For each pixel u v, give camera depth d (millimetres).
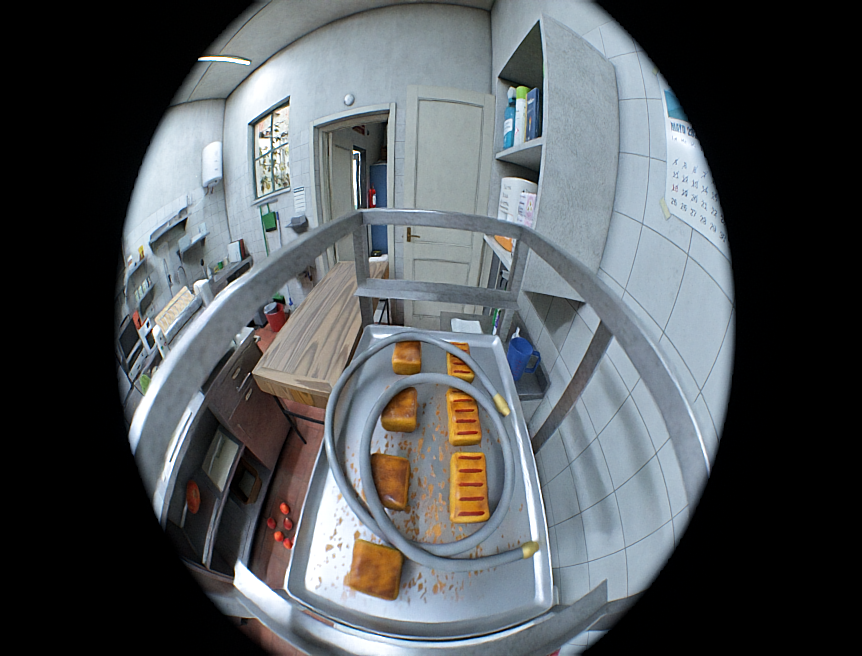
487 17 600
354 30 727
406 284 390
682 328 104
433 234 1749
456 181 1498
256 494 694
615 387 298
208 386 485
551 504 434
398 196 1733
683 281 97
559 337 584
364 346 406
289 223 1854
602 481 258
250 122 1084
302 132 1327
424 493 210
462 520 169
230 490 615
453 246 1788
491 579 119
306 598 71
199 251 1247
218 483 422
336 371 850
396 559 127
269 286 126
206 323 63
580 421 413
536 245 268
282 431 1090
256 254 2041
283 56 683
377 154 3813
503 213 655
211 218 1355
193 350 51
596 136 216
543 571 105
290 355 888
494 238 760
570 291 426
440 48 917
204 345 61
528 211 437
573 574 184
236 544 352
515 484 212
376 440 262
